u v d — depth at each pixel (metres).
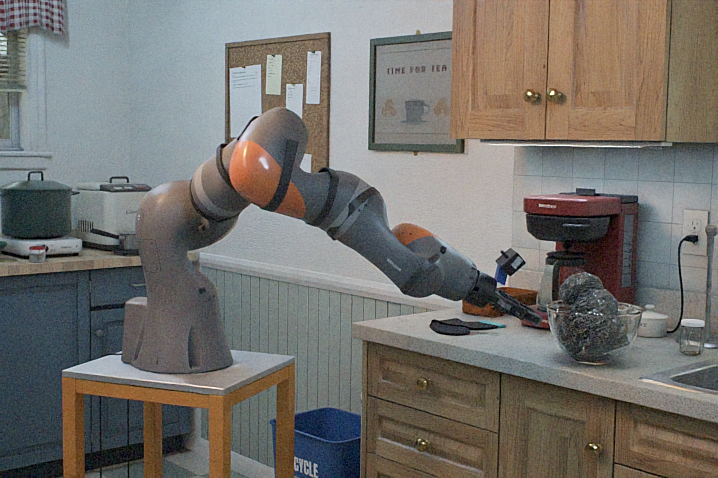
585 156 2.841
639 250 2.725
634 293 2.693
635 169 2.722
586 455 2.161
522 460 2.297
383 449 2.650
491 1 2.659
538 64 2.553
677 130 2.343
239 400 2.295
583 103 2.465
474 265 2.193
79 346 4.071
